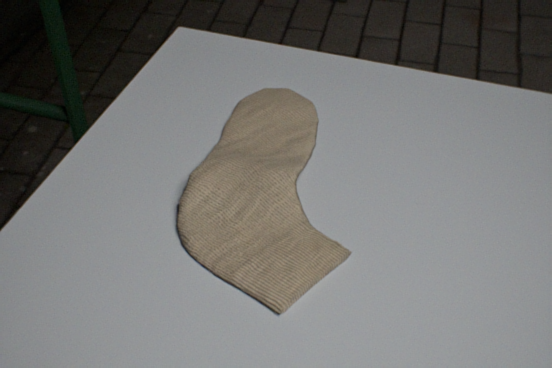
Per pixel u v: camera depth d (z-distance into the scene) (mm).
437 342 522
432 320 535
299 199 601
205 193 602
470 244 587
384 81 738
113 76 2076
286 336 525
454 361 511
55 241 588
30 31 2237
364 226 600
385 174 643
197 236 581
